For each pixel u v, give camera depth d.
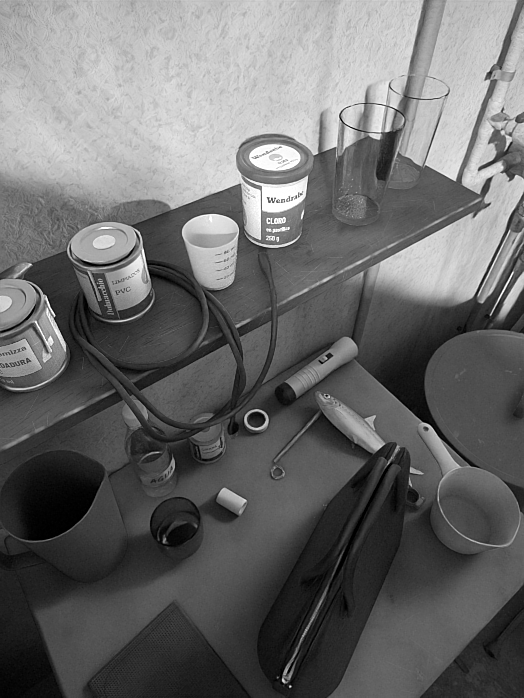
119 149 0.501
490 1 0.701
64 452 0.655
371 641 0.698
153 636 0.693
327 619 0.498
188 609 0.722
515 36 0.745
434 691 1.329
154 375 0.431
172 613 0.713
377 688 0.662
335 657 0.578
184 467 0.872
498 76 0.794
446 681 1.344
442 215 0.583
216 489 0.845
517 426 1.084
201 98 0.521
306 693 0.590
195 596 0.734
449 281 1.298
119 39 0.435
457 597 0.737
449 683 1.341
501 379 1.168
